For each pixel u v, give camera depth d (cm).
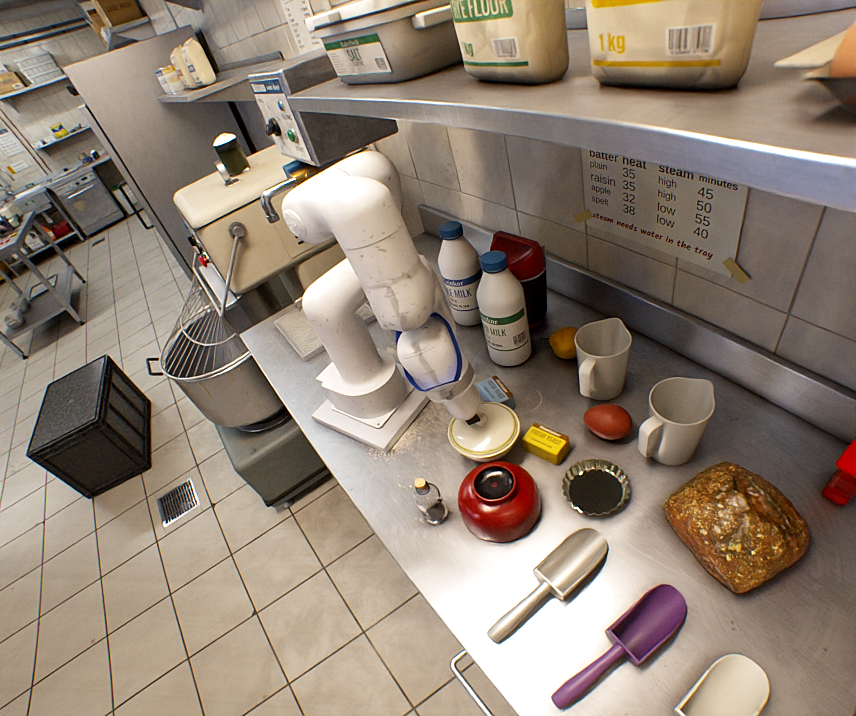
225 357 185.6
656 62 28.3
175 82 173.1
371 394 81.9
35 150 520.4
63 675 148.4
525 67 36.3
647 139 25.8
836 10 38.3
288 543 172.8
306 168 94.7
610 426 69.6
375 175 57.8
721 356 74.2
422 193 133.0
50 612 169.1
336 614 147.9
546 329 96.4
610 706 46.4
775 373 66.2
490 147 95.9
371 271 52.7
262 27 150.3
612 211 78.6
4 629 167.9
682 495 57.4
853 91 19.4
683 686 46.0
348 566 160.6
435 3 47.2
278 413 172.2
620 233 80.1
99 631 158.5
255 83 85.1
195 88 154.1
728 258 64.2
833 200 19.1
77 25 508.3
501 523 62.0
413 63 50.8
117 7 287.4
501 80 40.5
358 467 81.5
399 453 81.7
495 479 65.4
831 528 53.6
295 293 169.5
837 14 37.2
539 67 36.0
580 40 52.4
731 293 68.0
